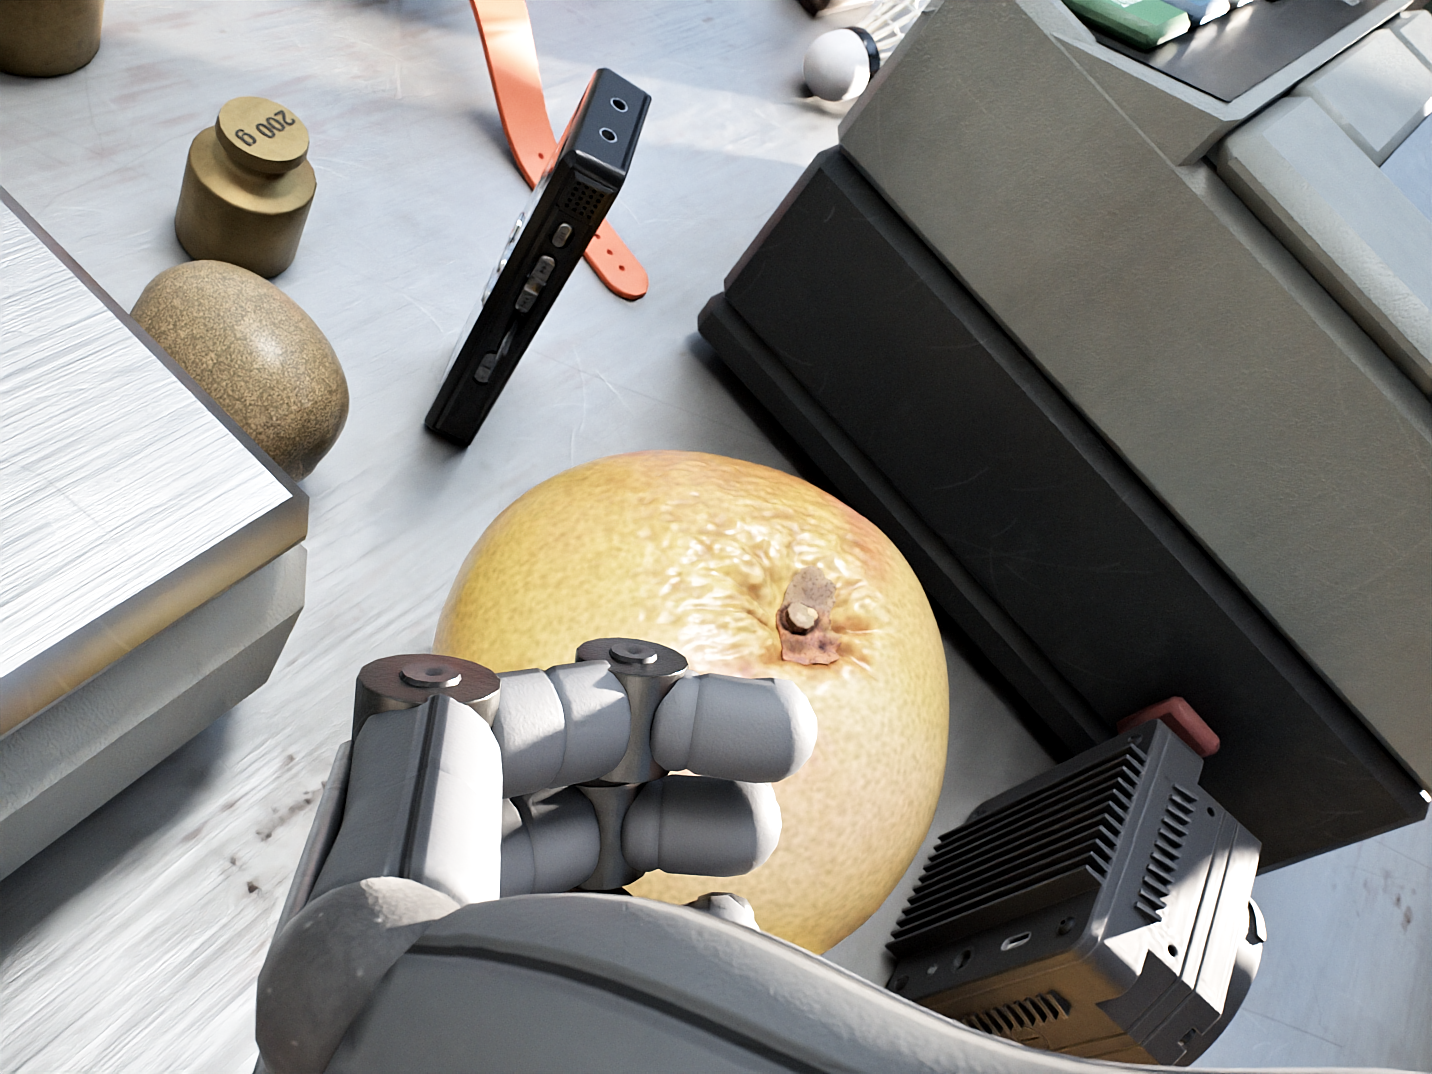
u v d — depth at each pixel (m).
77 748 0.178
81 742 0.179
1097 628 0.325
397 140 0.353
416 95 0.367
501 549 0.229
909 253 0.309
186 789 0.236
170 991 0.218
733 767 0.120
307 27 0.358
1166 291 0.272
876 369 0.330
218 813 0.237
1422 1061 0.371
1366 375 0.255
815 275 0.327
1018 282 0.293
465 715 0.101
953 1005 0.265
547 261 0.254
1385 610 0.276
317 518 0.279
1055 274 0.286
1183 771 0.271
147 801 0.232
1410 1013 0.379
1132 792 0.259
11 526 0.164
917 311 0.313
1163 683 0.321
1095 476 0.304
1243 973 0.256
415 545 0.289
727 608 0.215
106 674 0.180
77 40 0.301
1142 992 0.239
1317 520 0.275
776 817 0.130
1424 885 0.416
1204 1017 0.240
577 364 0.344
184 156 0.312
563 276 0.258
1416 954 0.395
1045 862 0.258
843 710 0.215
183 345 0.237
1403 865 0.416
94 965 0.214
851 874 0.215
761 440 0.365
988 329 0.306
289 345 0.242
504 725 0.107
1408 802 0.296
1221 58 0.274
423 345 0.320
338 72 0.355
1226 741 0.317
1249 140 0.251
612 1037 0.056
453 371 0.288
